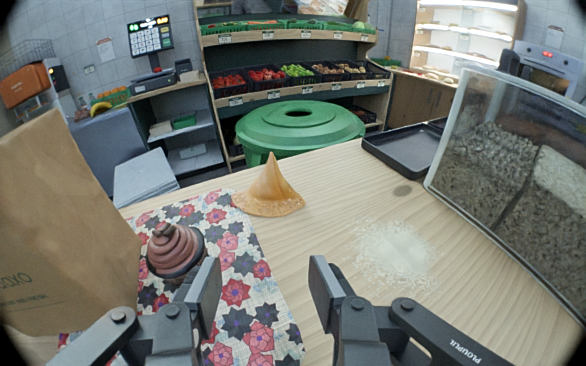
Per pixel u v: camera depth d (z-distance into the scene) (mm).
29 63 653
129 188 967
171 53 1508
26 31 607
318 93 1759
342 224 240
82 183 130
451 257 186
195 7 1273
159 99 1669
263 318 152
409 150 379
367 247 210
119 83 1399
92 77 1227
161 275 146
